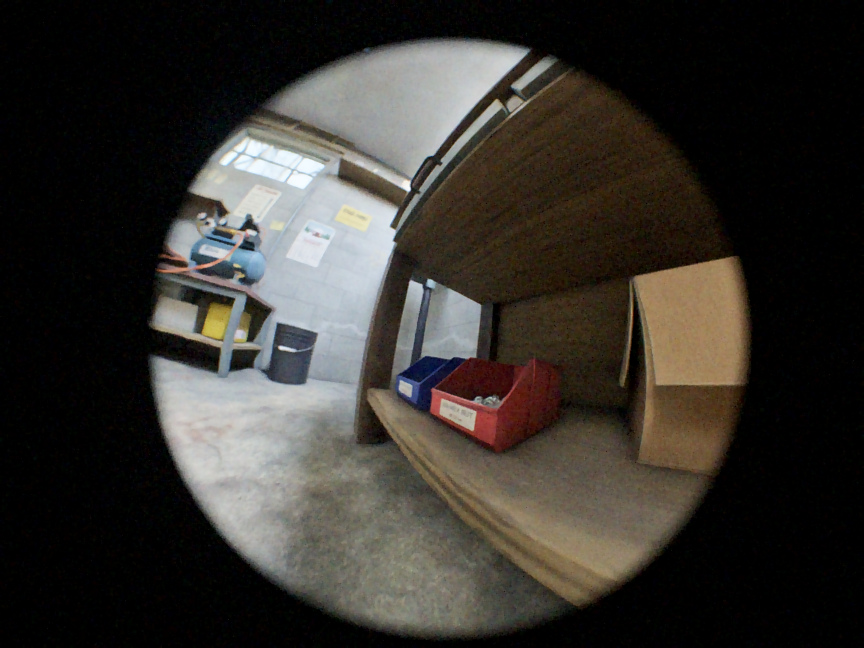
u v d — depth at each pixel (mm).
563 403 536
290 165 815
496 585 77
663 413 90
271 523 83
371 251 1393
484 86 556
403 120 914
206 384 276
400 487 260
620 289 405
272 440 248
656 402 99
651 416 100
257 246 591
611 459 117
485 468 129
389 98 666
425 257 543
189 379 225
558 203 253
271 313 830
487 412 174
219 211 443
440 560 114
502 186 252
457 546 138
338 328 1199
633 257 298
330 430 417
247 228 527
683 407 73
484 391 355
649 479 65
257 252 603
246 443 189
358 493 212
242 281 558
